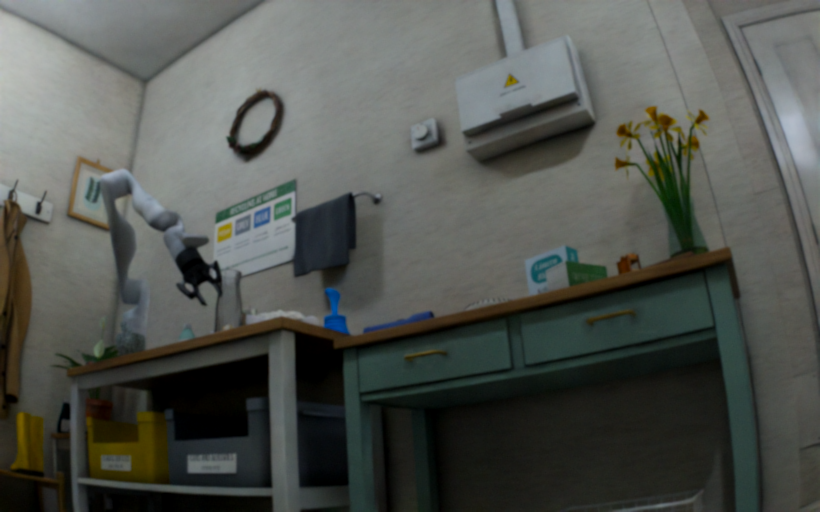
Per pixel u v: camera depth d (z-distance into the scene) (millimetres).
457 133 1765
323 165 2041
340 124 2049
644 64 1484
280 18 2444
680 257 1017
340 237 1799
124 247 1952
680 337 972
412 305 1695
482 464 1455
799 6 1934
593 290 1064
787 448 1060
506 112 1535
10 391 1853
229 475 1399
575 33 1626
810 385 1575
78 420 1851
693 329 957
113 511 2040
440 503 1486
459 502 1459
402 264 1751
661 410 1253
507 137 1576
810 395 1565
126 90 2881
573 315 1087
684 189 1243
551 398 1406
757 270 1206
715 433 1169
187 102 2680
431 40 1923
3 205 2139
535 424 1410
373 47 2066
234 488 1348
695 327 956
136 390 2334
